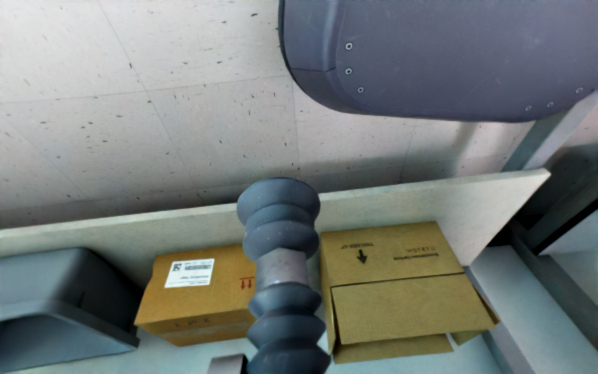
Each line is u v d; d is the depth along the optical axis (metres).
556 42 0.282
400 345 0.608
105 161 0.659
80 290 0.537
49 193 0.720
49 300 0.472
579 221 0.686
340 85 0.294
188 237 0.582
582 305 0.720
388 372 0.725
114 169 0.680
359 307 0.492
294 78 0.363
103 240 0.562
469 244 0.726
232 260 0.590
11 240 0.533
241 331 0.616
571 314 0.735
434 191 0.543
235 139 0.647
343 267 0.549
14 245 0.546
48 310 0.465
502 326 0.708
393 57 0.276
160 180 0.721
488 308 0.493
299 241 0.064
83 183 0.705
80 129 0.591
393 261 0.554
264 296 0.052
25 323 0.737
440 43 0.270
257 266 0.060
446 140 0.710
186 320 0.531
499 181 0.539
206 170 0.710
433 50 0.274
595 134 0.745
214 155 0.676
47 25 0.451
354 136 0.673
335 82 0.291
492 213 0.623
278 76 0.544
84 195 0.737
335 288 0.517
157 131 0.611
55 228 0.529
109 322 0.600
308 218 0.070
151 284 0.573
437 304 0.491
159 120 0.591
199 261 0.598
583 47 0.289
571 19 0.267
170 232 0.563
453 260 0.550
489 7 0.251
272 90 0.565
